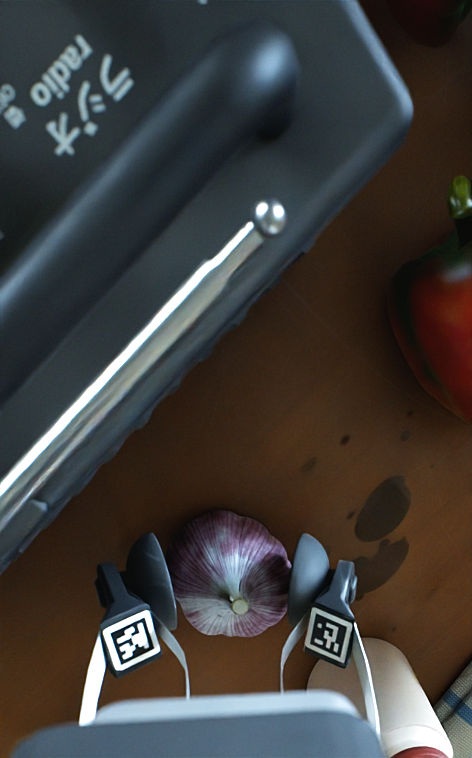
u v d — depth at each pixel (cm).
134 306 13.3
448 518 32.3
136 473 27.2
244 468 28.4
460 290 21.4
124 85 11.8
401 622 34.0
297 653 33.0
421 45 23.8
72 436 12.8
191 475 27.9
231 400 27.1
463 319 21.9
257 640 32.1
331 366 27.6
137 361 12.6
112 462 26.8
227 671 32.3
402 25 20.9
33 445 12.9
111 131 12.0
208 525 26.3
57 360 13.3
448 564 33.4
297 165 13.1
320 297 26.4
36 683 29.8
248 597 25.9
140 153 9.4
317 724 8.6
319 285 26.2
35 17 11.1
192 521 26.9
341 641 23.8
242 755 7.9
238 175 12.9
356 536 31.3
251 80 9.4
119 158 9.4
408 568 32.8
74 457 14.2
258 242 12.4
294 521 30.1
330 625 23.7
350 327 27.2
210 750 7.9
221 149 9.8
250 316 26.0
